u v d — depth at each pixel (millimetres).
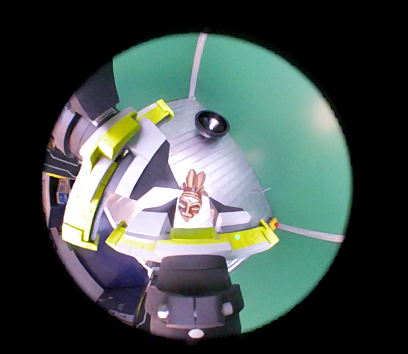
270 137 258
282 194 338
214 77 221
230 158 432
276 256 267
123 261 751
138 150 53
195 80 296
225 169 417
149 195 332
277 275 168
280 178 314
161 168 78
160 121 80
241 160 448
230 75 167
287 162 245
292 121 136
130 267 759
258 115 238
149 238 53
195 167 386
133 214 307
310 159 140
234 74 152
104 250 687
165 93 330
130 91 194
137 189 57
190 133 403
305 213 220
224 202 395
